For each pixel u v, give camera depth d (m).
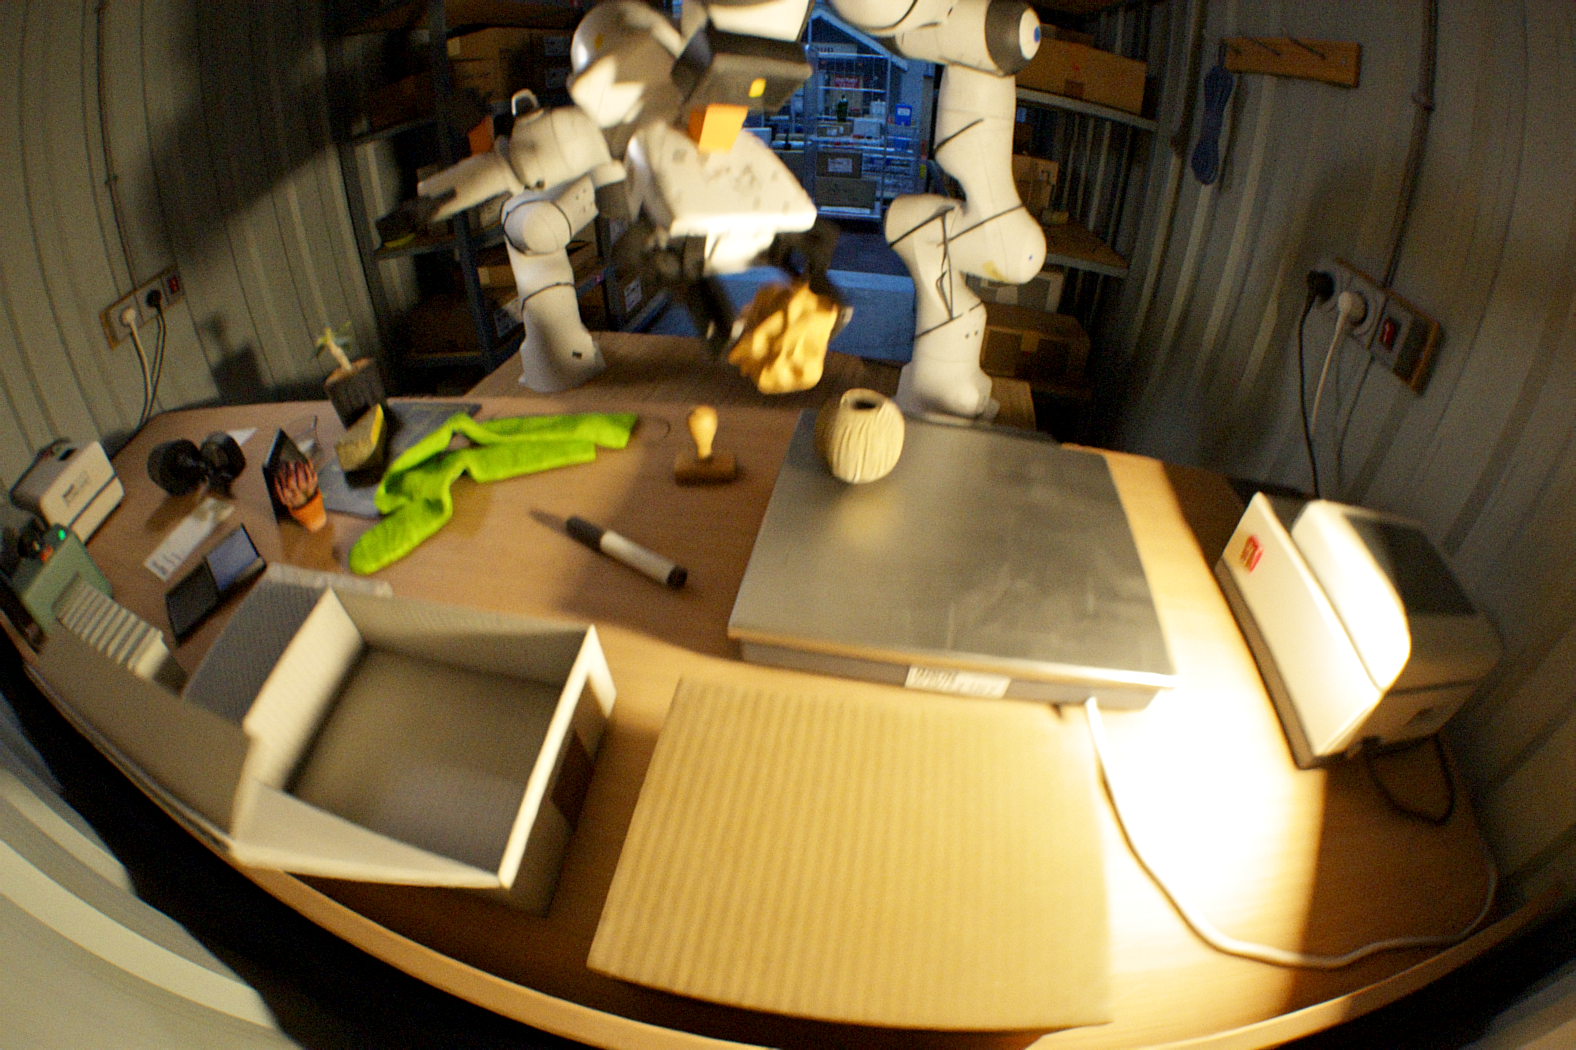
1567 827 0.156
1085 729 0.313
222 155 0.835
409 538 0.529
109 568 0.491
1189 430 1.148
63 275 0.486
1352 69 0.397
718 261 0.349
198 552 0.521
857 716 0.325
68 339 0.559
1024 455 0.557
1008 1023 0.202
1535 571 0.269
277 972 0.274
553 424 0.671
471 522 0.560
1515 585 0.300
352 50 1.100
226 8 0.560
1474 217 0.293
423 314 1.684
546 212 0.843
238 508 0.584
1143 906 0.301
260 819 0.149
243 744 0.119
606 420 0.677
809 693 0.428
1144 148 1.224
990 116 0.642
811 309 0.309
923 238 0.802
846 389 1.116
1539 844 0.189
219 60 0.654
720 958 0.228
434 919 0.289
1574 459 0.206
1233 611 0.484
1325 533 0.351
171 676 0.370
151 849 0.371
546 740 0.309
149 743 0.114
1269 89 0.645
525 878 0.275
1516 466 0.304
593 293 2.681
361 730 0.377
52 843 0.110
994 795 0.287
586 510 0.574
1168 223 1.184
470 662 0.419
